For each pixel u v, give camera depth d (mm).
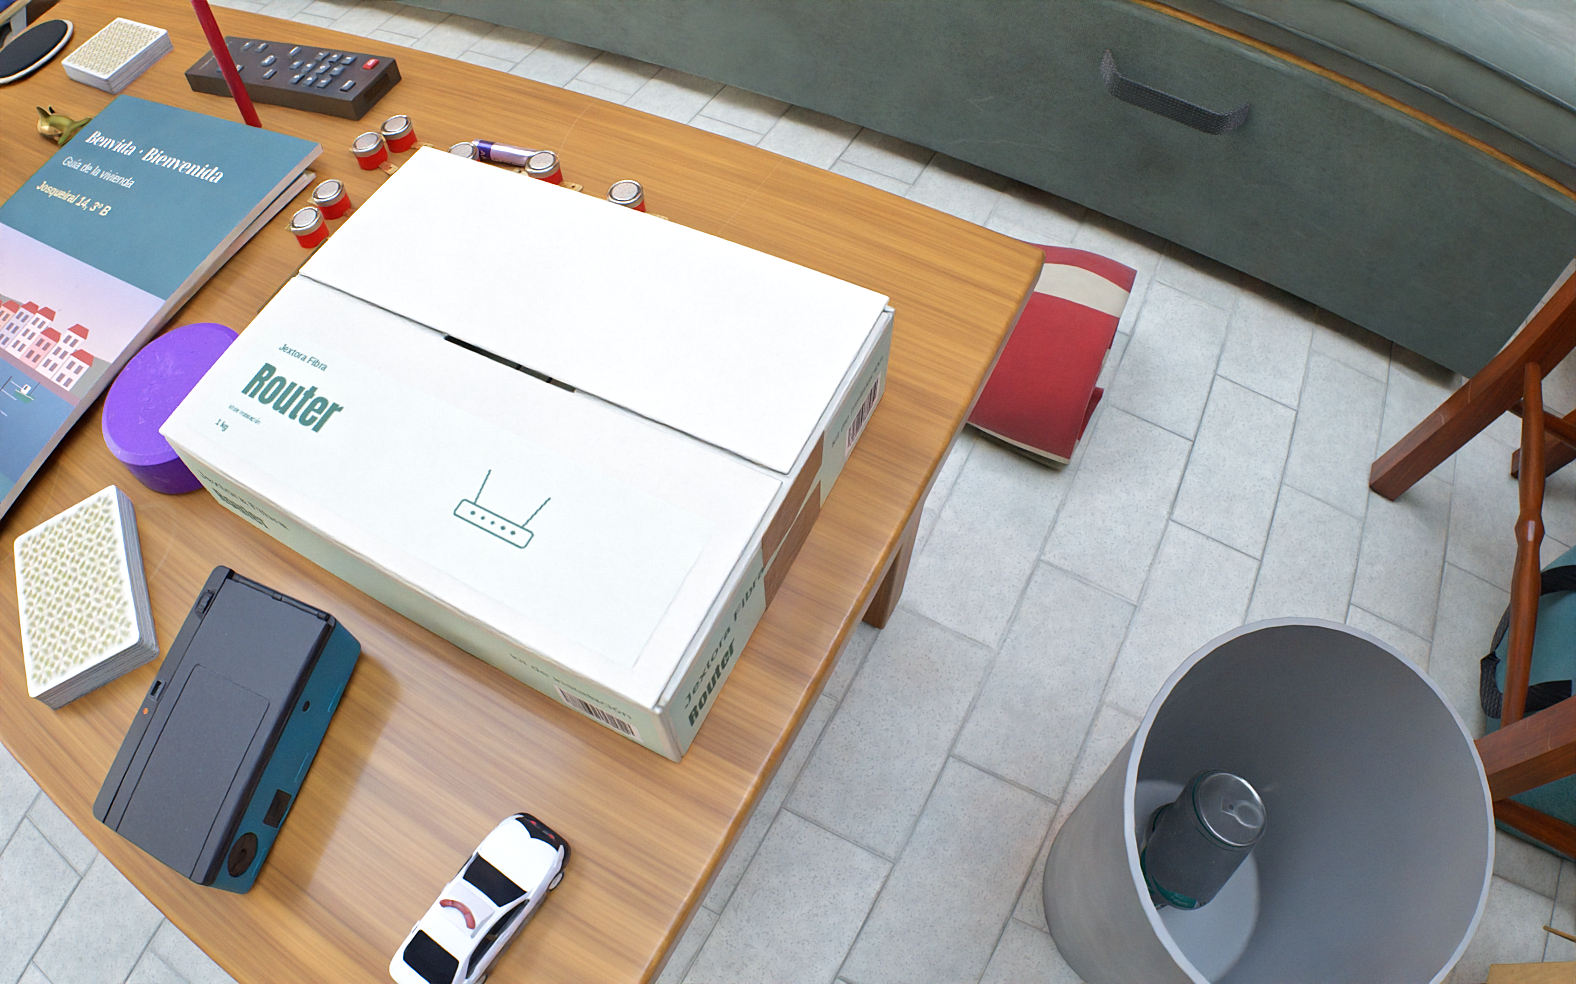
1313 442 914
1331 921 560
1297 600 821
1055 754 752
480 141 499
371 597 367
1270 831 670
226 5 1406
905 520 388
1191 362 966
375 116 533
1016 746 757
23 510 387
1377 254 870
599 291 371
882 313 369
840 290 370
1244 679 571
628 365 351
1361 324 948
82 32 633
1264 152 857
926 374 426
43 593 346
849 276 457
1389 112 750
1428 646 793
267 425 337
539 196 401
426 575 306
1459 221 785
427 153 419
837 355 354
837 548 380
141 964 636
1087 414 890
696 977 661
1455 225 791
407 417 339
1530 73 635
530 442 333
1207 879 580
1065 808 728
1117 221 1077
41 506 388
